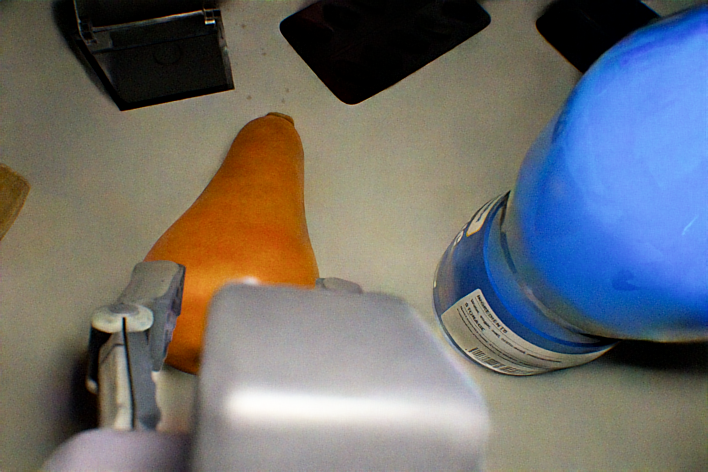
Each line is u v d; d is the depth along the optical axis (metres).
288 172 0.226
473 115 0.284
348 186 0.265
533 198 0.129
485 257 0.180
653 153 0.095
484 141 0.279
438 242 0.259
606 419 0.238
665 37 0.101
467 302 0.193
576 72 0.298
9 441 0.218
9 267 0.240
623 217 0.101
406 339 0.052
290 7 0.297
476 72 0.293
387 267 0.253
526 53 0.299
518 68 0.296
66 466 0.059
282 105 0.277
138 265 0.148
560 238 0.120
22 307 0.235
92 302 0.238
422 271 0.254
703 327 0.112
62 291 0.238
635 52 0.105
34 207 0.250
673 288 0.102
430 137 0.277
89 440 0.063
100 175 0.257
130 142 0.264
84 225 0.249
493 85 0.291
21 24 0.280
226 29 0.289
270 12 0.295
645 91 0.097
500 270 0.170
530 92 0.291
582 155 0.107
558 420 0.237
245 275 0.180
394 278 0.252
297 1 0.299
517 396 0.239
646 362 0.248
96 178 0.256
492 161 0.276
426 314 0.247
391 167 0.270
